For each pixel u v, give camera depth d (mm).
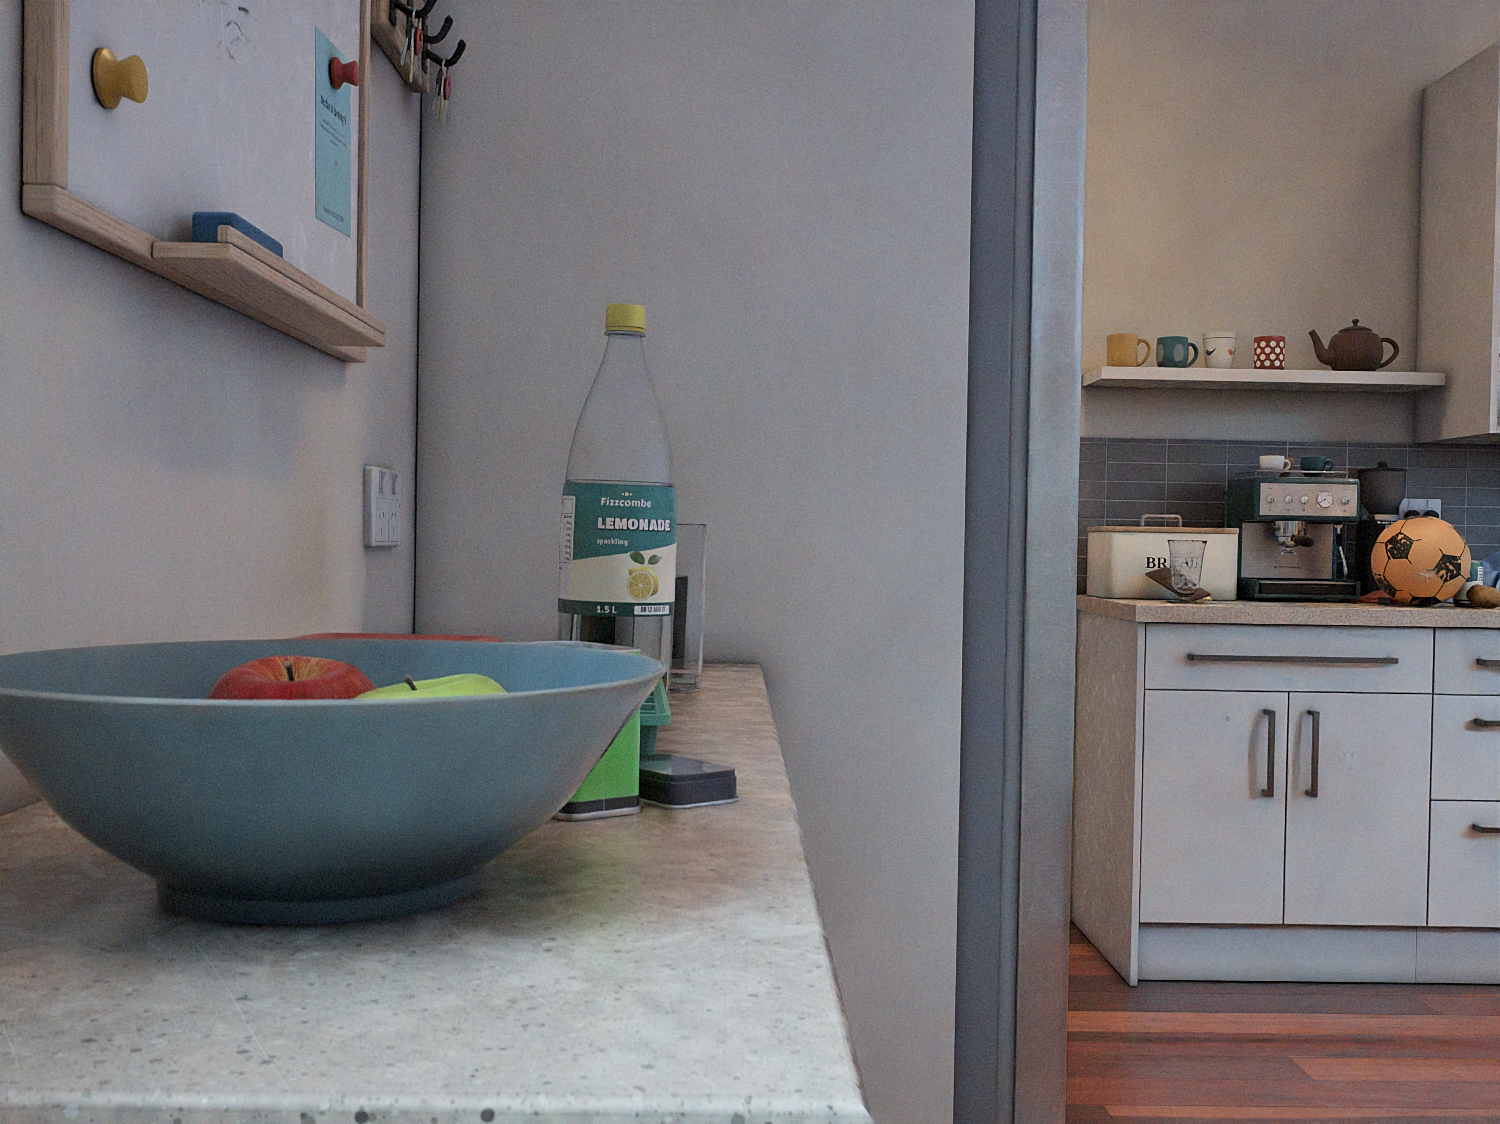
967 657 1629
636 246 1582
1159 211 3983
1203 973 3472
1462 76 3772
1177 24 3975
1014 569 1640
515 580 1586
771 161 1583
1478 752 3423
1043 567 1628
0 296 681
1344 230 3993
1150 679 3407
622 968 458
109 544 805
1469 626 3393
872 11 1582
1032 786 1632
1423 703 3419
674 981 446
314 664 603
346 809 461
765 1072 371
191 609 930
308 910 500
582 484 1146
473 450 1583
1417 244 3998
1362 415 4003
